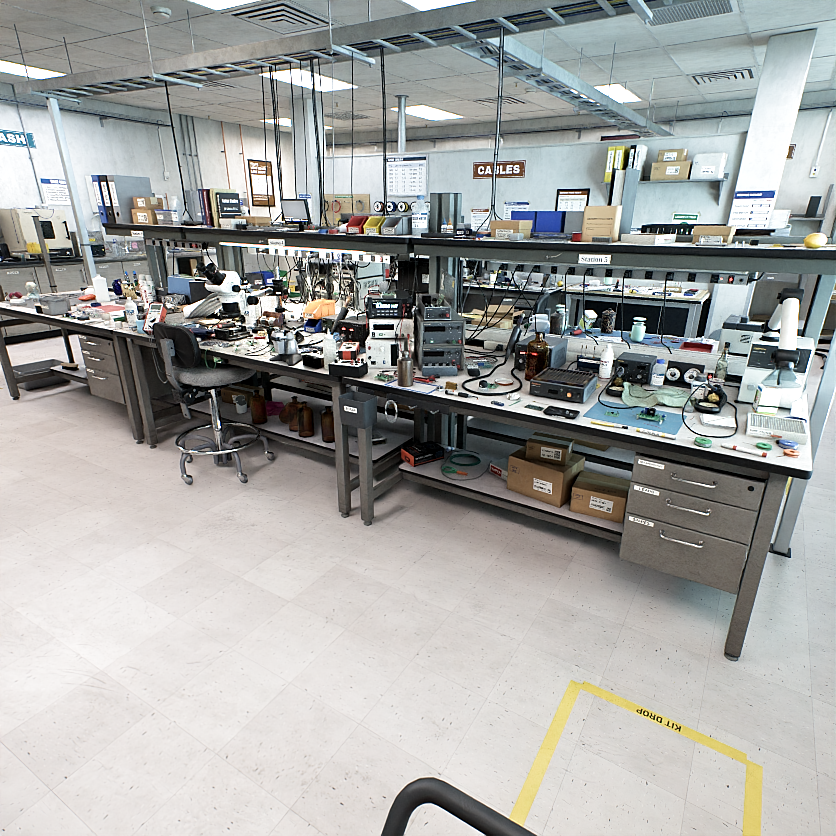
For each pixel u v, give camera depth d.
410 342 3.232
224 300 3.016
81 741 1.726
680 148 4.941
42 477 3.358
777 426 1.932
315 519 2.917
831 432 4.120
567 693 1.890
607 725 1.780
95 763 1.660
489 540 2.744
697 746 1.720
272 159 9.761
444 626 2.180
